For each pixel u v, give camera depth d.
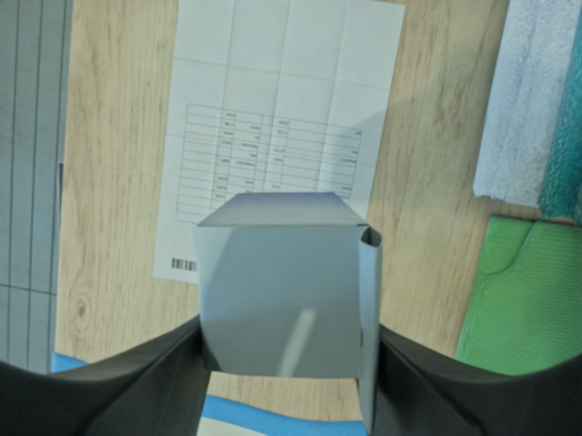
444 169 0.272
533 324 0.276
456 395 0.058
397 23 0.258
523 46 0.232
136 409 0.067
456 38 0.258
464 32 0.257
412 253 0.283
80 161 0.288
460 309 0.288
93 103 0.280
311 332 0.103
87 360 0.314
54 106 1.186
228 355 0.106
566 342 0.278
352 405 0.306
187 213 0.288
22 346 1.329
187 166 0.282
